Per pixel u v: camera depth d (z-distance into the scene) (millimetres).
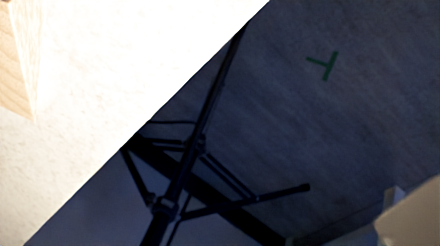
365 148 1386
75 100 395
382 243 1339
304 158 1480
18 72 357
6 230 581
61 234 1368
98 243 1413
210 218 1647
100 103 388
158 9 315
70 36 352
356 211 1563
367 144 1375
